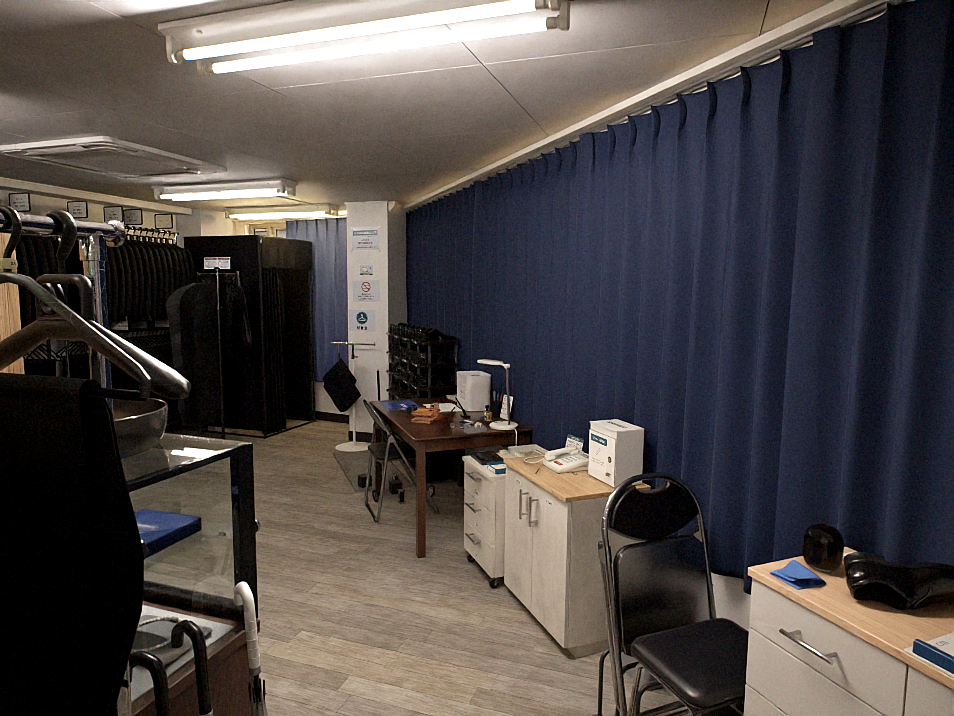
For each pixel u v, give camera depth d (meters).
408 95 2.667
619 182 2.882
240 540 1.406
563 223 3.370
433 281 5.472
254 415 6.350
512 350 4.041
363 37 2.056
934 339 1.583
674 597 2.174
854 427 1.766
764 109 2.100
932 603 1.462
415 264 6.016
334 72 2.392
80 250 0.831
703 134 2.376
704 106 2.361
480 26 1.960
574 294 3.159
